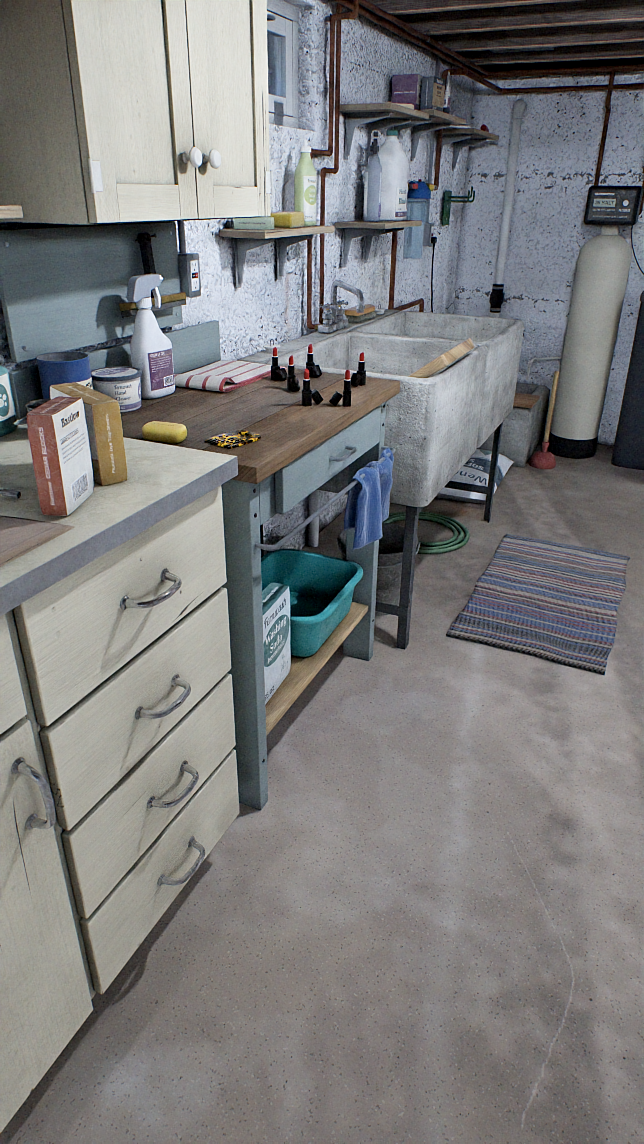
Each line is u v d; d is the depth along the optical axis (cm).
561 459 406.7
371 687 217.0
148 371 167.9
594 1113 116.9
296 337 260.9
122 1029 127.7
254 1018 129.7
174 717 123.9
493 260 414.3
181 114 137.5
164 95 133.4
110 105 122.2
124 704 109.7
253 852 162.3
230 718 143.5
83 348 167.5
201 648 127.4
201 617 125.2
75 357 152.4
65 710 97.6
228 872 157.4
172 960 139.3
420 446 201.1
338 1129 114.5
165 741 123.0
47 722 94.9
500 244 401.7
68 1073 121.2
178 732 126.1
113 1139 112.9
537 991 134.7
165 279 182.7
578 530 320.7
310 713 205.8
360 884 155.1
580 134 373.0
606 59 356.3
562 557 295.2
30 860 97.4
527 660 230.6
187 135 140.3
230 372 195.4
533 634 242.7
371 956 140.5
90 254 158.1
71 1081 120.2
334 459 161.2
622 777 184.7
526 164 388.4
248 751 166.0
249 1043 125.9
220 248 207.1
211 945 142.1
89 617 98.2
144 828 122.4
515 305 419.0
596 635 242.3
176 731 125.5
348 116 258.1
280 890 153.5
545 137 380.0
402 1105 117.6
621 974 137.9
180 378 182.5
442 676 222.4
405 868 158.9
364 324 276.1
